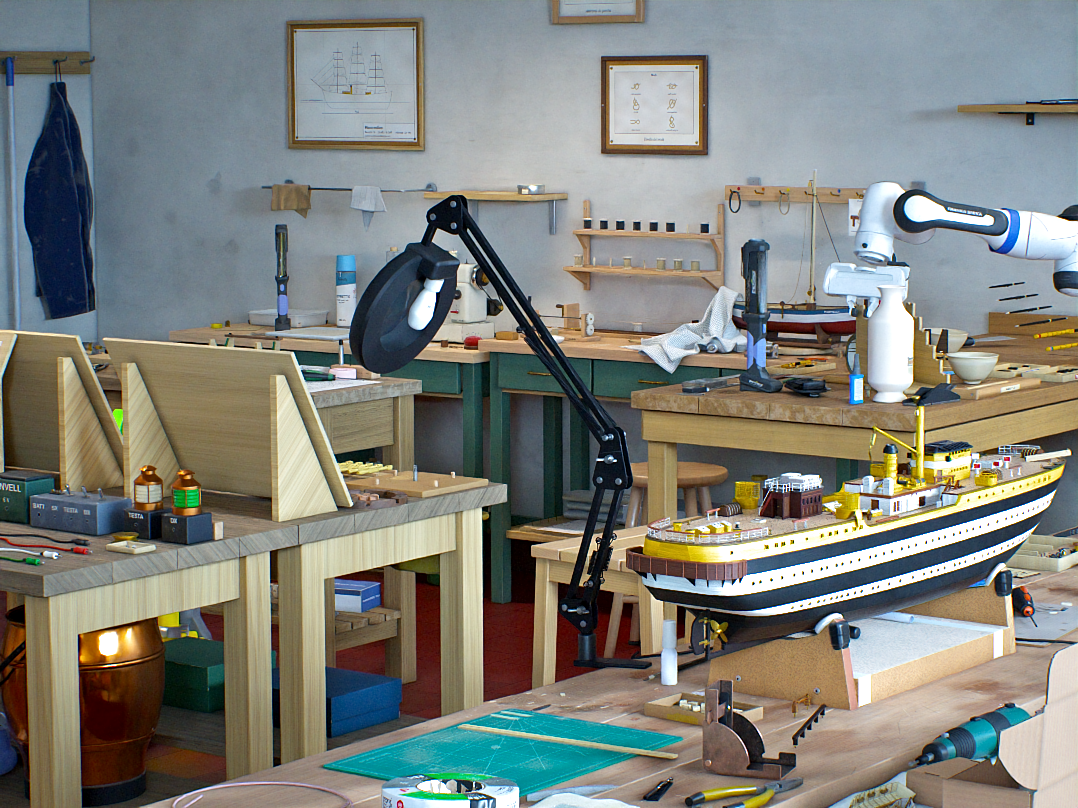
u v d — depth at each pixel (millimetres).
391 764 3167
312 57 9064
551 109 8500
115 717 4623
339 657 7460
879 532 3497
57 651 4365
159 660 4699
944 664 3622
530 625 7884
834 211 7920
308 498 4857
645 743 3261
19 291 9424
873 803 3035
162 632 6660
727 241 8154
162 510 4638
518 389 8097
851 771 3136
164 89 9503
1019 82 7523
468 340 8243
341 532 4858
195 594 4637
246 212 9325
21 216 9498
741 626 3369
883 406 5945
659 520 3376
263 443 4945
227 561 4695
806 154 7958
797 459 8081
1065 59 7433
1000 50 7549
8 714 4668
